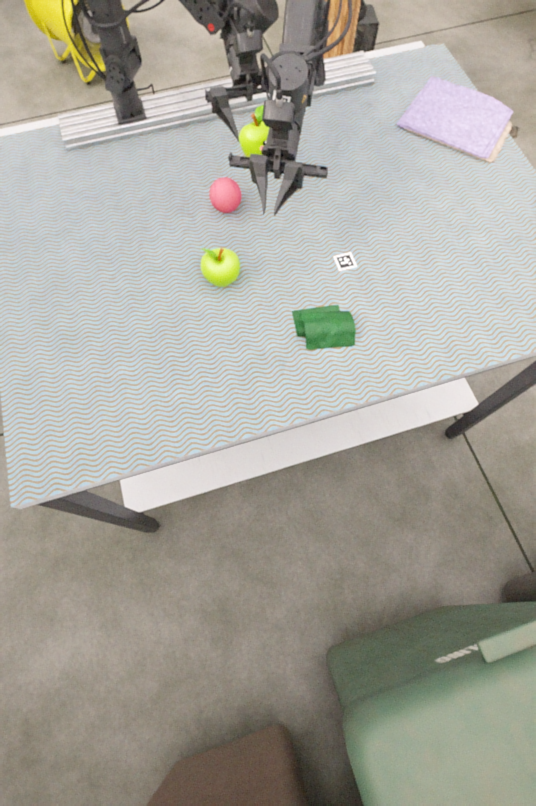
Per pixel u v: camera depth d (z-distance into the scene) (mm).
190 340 843
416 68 1132
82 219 955
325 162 1012
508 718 490
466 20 2608
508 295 876
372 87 1106
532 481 1602
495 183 985
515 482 1601
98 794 1277
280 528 1547
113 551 1522
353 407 802
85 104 2360
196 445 766
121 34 863
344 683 836
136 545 1529
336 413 804
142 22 2621
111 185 991
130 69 912
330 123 1059
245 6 683
